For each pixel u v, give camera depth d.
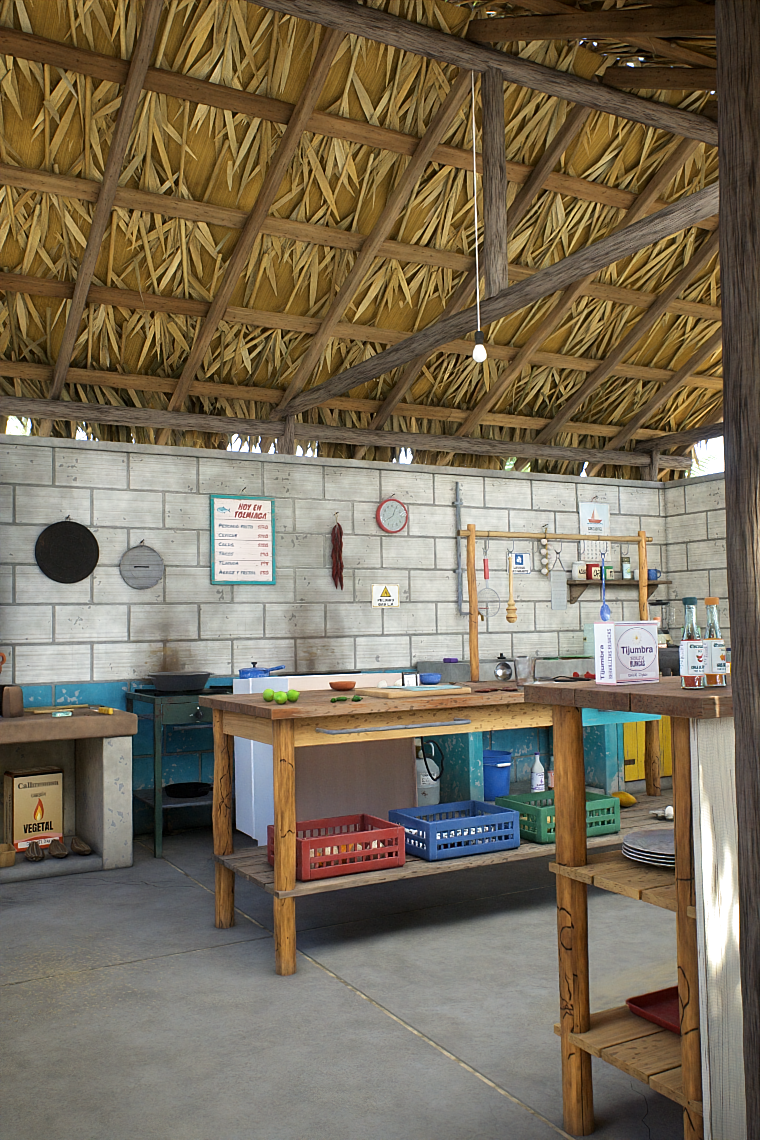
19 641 5.119
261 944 3.471
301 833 4.208
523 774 6.631
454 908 3.865
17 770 4.804
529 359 6.385
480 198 5.166
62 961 3.331
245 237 4.843
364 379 5.215
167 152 4.506
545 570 6.753
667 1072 1.960
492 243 4.168
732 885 1.861
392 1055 2.559
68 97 4.162
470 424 6.736
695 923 1.859
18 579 5.133
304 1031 2.720
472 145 4.855
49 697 5.176
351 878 3.309
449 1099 2.317
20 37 3.809
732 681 1.596
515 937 3.497
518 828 3.692
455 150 4.793
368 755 4.365
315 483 6.000
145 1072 2.487
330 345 5.881
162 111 4.314
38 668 5.158
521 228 5.446
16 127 4.225
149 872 4.523
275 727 3.205
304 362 5.815
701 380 7.097
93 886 4.295
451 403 6.746
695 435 7.190
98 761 4.673
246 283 5.336
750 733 1.559
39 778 4.776
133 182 4.605
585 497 7.032
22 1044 2.669
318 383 6.216
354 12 3.877
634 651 2.186
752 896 1.551
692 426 7.799
